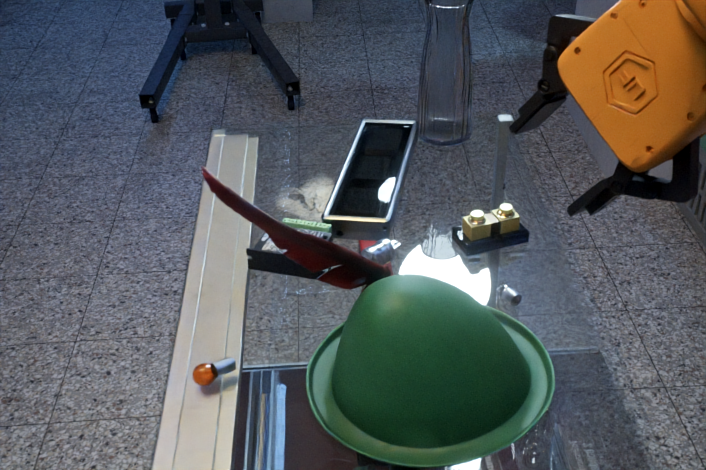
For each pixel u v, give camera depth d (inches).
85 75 153.94
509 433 32.89
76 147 132.67
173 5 164.05
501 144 55.39
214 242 44.66
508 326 37.91
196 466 32.76
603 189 25.26
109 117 140.55
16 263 108.71
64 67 156.91
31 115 141.75
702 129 22.89
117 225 114.98
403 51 158.70
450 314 31.92
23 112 142.69
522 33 163.43
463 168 124.23
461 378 31.89
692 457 80.82
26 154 131.27
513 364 33.86
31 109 143.52
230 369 35.96
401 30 166.79
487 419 32.72
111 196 120.93
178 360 39.28
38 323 99.16
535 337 36.83
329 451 58.34
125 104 144.25
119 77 152.95
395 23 169.76
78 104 144.65
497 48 158.27
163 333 97.00
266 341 95.34
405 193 119.28
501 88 144.88
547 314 97.62
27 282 105.47
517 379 33.87
